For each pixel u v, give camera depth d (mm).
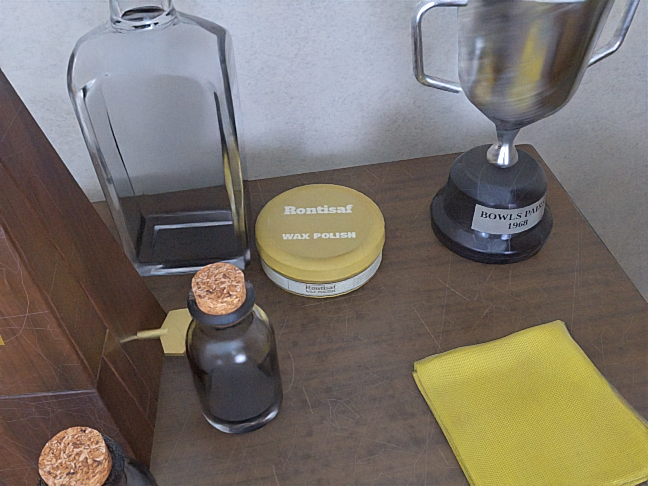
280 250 427
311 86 518
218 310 303
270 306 431
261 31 479
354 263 419
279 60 498
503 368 385
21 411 298
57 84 477
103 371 305
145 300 378
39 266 263
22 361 280
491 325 414
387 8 485
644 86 581
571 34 338
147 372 361
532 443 348
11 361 279
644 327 409
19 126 267
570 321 415
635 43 548
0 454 314
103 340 311
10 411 297
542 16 329
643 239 731
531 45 343
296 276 421
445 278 445
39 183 275
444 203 471
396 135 567
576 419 360
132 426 326
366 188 519
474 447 347
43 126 498
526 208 434
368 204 458
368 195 513
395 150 578
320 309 428
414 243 471
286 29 482
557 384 377
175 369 395
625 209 690
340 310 427
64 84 478
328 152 566
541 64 351
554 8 324
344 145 564
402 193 514
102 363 305
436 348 402
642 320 414
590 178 648
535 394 372
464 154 459
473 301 429
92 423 306
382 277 447
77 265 298
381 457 350
